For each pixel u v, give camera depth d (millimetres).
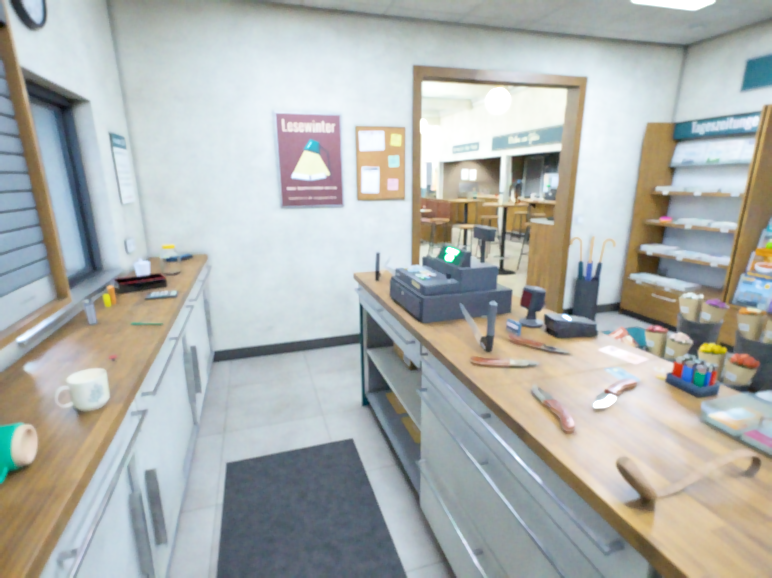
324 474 2154
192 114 3026
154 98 2936
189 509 1946
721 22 3543
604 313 4632
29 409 1073
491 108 5517
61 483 810
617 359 1323
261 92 3124
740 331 2390
